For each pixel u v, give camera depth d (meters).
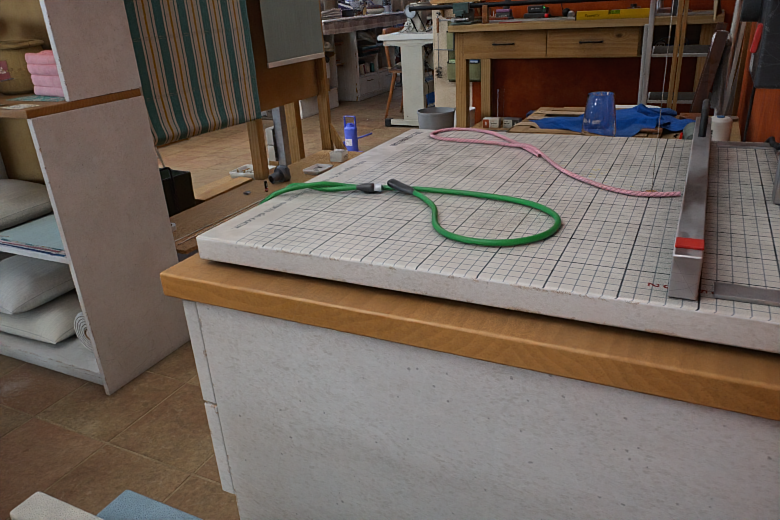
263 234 0.574
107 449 1.638
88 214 1.722
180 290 0.576
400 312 0.480
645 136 1.735
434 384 0.493
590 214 0.571
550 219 0.565
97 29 1.675
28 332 2.027
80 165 1.680
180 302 2.085
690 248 0.406
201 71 2.394
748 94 2.226
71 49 1.614
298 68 3.127
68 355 1.966
